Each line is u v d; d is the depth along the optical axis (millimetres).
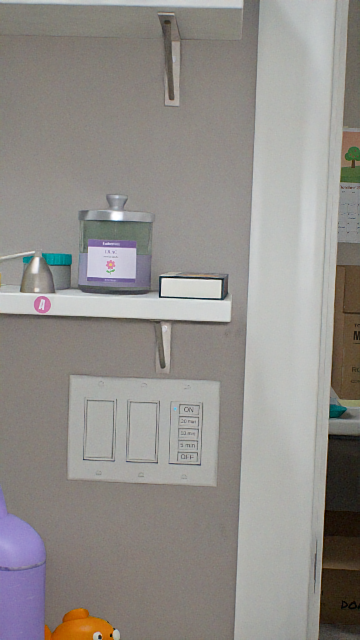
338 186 1048
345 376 3373
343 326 3363
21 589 778
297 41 991
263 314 1013
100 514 1054
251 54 1005
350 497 3787
